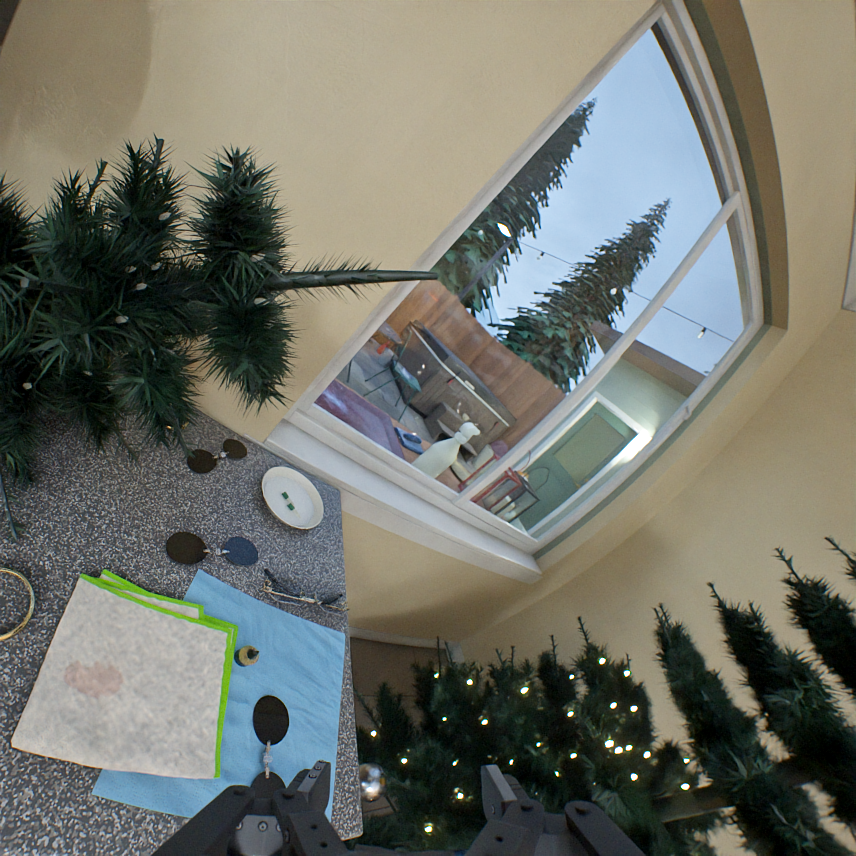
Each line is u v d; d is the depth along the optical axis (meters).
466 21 0.273
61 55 0.239
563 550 0.963
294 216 0.408
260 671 0.253
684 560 0.734
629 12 0.238
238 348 0.165
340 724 0.245
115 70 0.269
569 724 0.415
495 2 0.255
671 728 0.456
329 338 0.498
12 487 0.210
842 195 0.335
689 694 0.222
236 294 0.185
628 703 0.372
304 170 0.378
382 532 0.739
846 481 0.396
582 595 0.993
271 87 0.317
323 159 0.372
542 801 0.233
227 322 0.175
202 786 0.135
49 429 0.284
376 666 1.029
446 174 0.388
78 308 0.125
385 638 1.132
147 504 0.323
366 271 0.231
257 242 0.194
